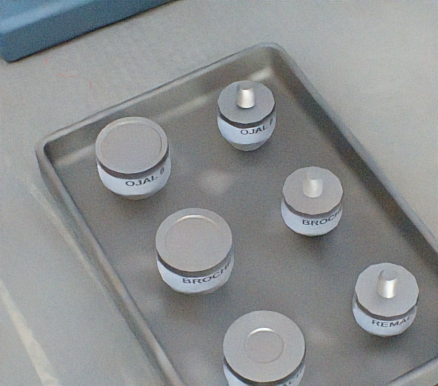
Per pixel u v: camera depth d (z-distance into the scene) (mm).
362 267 365
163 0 431
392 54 418
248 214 377
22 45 414
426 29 424
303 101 397
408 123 400
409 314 336
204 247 344
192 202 381
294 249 369
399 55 418
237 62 399
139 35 427
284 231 373
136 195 370
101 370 351
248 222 376
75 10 414
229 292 361
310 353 349
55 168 389
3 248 376
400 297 337
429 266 361
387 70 414
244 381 322
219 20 430
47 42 419
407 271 342
